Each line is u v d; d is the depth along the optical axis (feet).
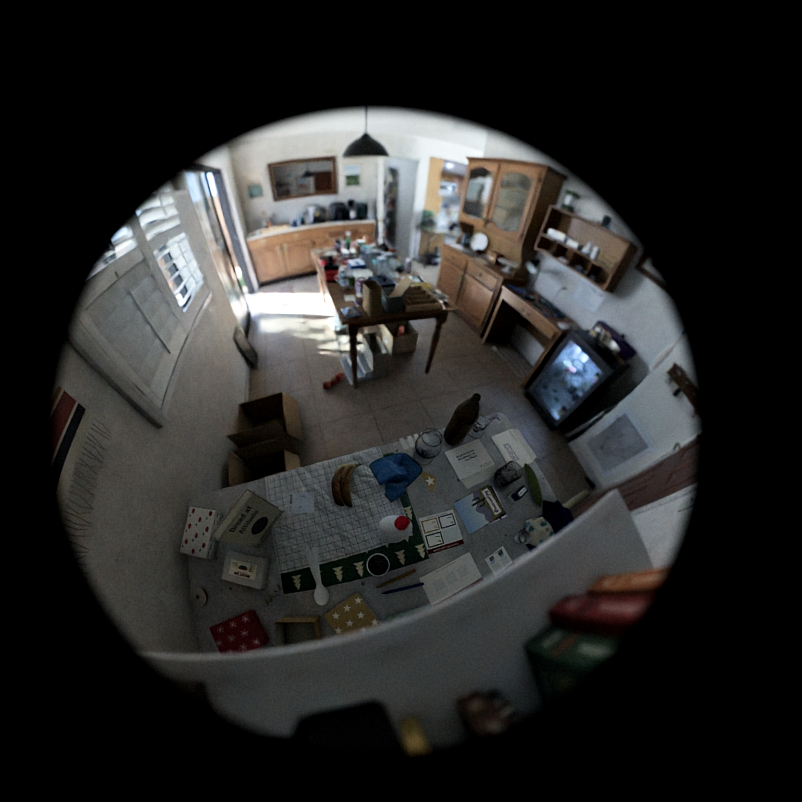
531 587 0.580
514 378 7.262
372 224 9.802
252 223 8.874
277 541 2.290
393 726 0.362
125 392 1.751
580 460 5.476
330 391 6.659
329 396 6.555
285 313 9.193
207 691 0.365
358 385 6.805
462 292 8.376
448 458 2.882
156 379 2.322
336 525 2.420
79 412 1.125
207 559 2.101
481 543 2.319
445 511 2.523
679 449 2.421
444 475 2.769
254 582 1.918
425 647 0.503
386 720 0.373
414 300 4.814
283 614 1.882
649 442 3.335
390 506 2.552
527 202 4.206
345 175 8.139
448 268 8.601
